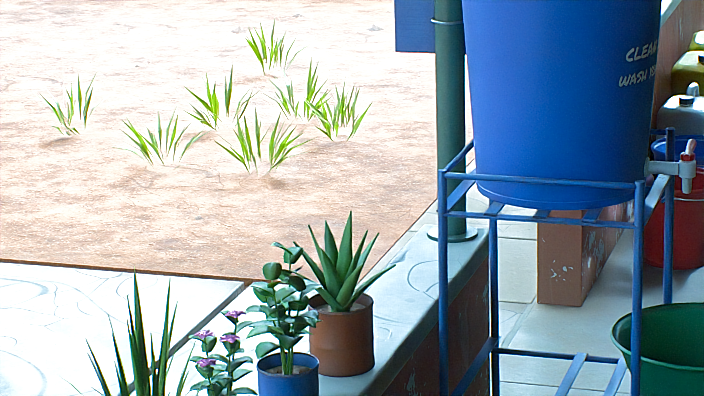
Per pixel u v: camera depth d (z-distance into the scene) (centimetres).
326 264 297.3
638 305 312.7
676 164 323.6
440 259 322.2
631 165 319.5
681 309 347.9
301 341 478.8
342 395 295.1
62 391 450.0
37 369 465.0
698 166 550.6
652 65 317.8
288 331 278.9
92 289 524.8
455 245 370.2
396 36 371.5
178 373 459.2
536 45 307.5
